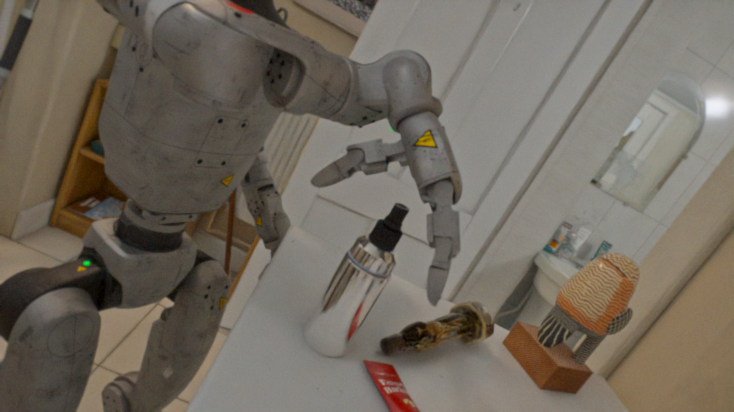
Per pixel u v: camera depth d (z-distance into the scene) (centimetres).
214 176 58.1
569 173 166.7
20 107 139.1
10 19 130.7
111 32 150.0
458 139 153.7
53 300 52.1
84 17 133.8
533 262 194.7
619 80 156.4
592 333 58.2
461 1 136.5
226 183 61.3
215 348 155.3
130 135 50.1
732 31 173.8
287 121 174.6
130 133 50.1
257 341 38.8
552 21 143.3
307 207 152.9
